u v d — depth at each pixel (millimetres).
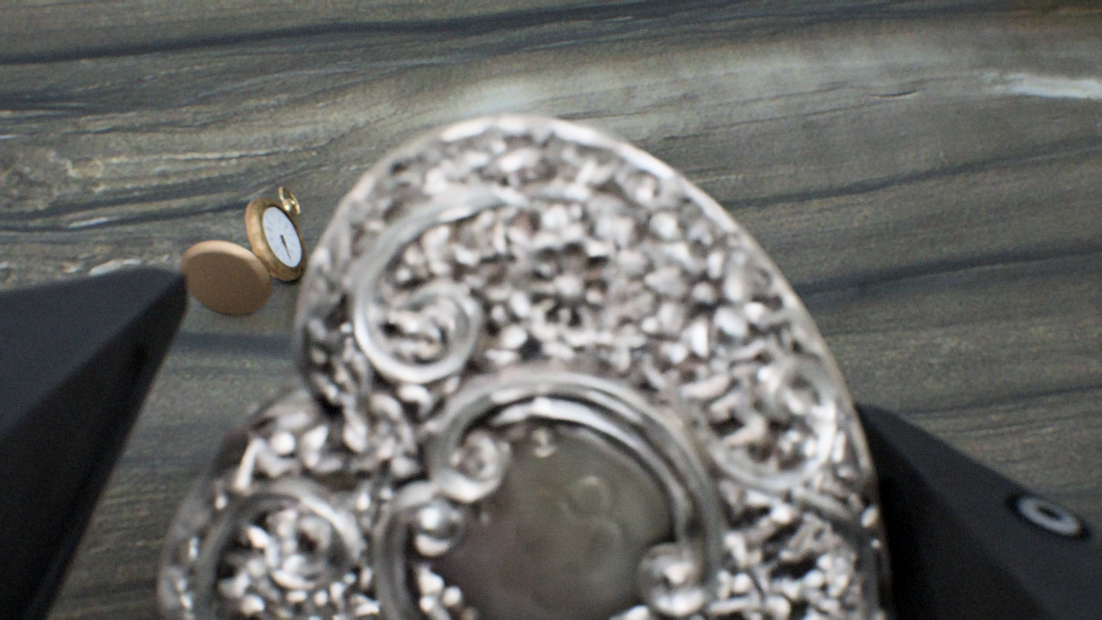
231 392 294
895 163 360
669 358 77
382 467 79
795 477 80
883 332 320
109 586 261
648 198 78
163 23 374
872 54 390
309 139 348
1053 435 303
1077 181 361
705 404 79
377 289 77
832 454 83
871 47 392
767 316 80
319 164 342
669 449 78
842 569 83
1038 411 308
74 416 69
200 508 83
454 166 76
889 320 323
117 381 80
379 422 79
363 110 357
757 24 395
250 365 299
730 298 79
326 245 80
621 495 79
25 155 336
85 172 334
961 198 353
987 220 348
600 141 80
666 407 79
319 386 81
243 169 339
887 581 89
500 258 76
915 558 87
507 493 79
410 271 76
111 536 268
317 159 344
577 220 76
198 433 286
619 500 79
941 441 98
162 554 267
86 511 76
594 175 78
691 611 81
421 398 77
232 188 335
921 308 326
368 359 77
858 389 308
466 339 76
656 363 77
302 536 80
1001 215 350
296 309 311
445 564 80
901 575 89
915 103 377
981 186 356
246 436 83
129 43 368
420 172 78
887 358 315
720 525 79
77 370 68
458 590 80
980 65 391
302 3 385
